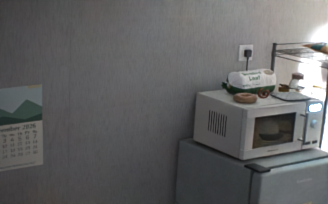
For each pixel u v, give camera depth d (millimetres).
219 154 3209
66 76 3019
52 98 3010
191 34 3322
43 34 2906
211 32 3384
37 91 2961
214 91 3334
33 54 2906
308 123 3267
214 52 3427
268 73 3319
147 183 3417
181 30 3285
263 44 3588
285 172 3049
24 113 2955
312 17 3730
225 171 3154
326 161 3194
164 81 3310
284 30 3643
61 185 3151
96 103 3138
